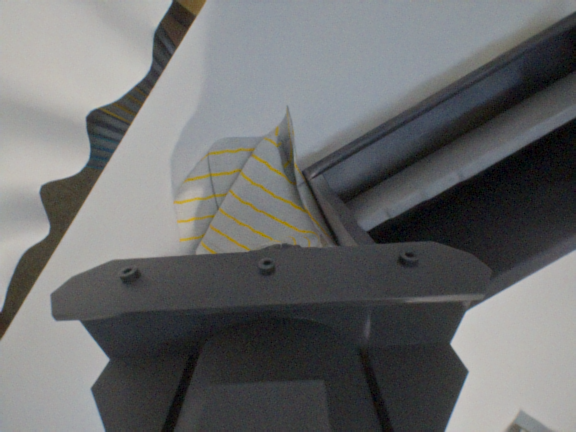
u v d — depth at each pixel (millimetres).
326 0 210
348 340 69
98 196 221
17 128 154
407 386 61
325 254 64
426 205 235
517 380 280
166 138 218
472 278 52
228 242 211
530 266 116
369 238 146
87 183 910
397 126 172
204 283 57
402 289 51
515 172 204
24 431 250
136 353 73
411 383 62
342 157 172
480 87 222
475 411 282
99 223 225
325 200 169
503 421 287
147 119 214
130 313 50
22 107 158
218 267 62
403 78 223
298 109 221
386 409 57
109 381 67
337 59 217
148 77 288
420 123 223
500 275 116
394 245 66
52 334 237
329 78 219
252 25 209
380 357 68
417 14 216
